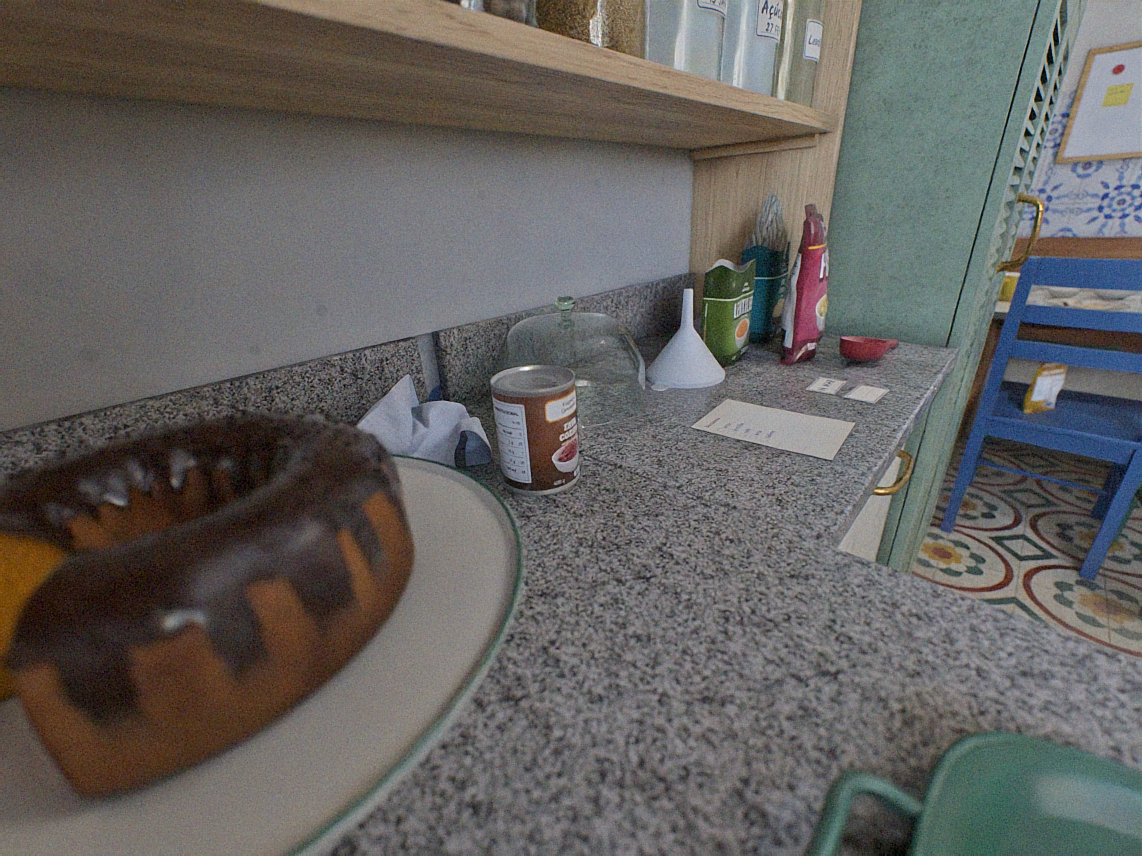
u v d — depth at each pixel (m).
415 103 0.446
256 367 0.489
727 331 0.734
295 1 0.239
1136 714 0.236
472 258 0.643
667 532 0.384
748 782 0.216
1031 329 1.688
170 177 0.409
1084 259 1.318
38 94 0.347
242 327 0.472
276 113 0.451
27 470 0.200
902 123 0.751
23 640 0.126
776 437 0.525
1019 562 1.624
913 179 0.765
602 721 0.245
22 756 0.160
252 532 0.157
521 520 0.408
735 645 0.283
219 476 0.229
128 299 0.408
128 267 0.403
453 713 0.161
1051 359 1.448
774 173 0.870
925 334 0.822
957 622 0.291
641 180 0.856
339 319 0.537
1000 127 0.684
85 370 0.399
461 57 0.323
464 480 0.306
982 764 0.202
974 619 0.292
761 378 0.704
